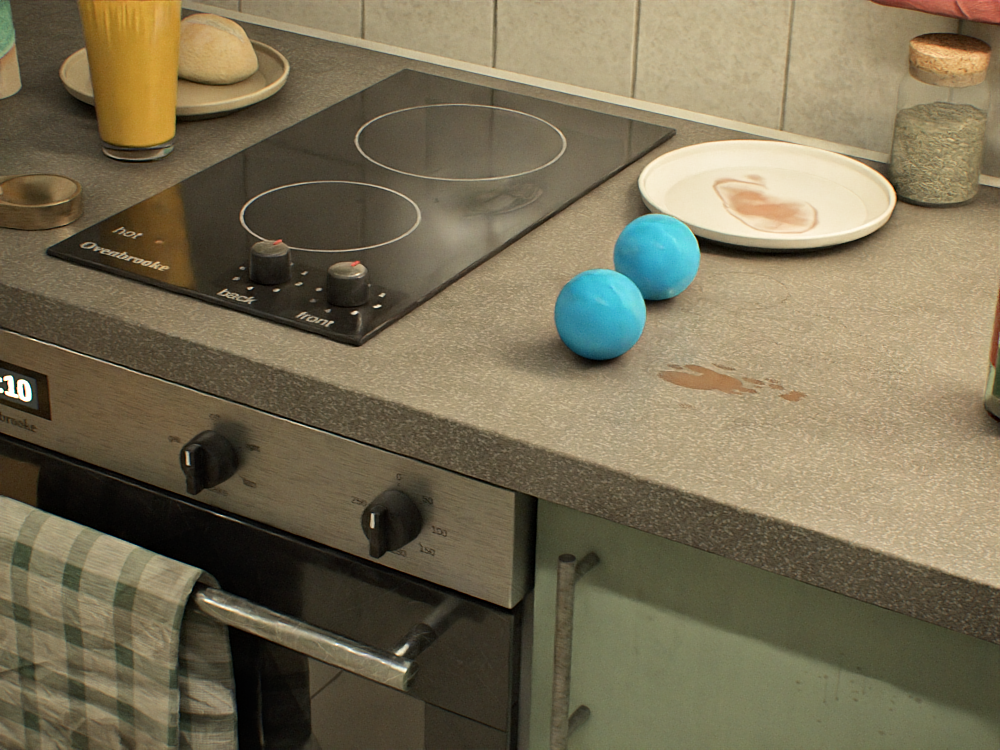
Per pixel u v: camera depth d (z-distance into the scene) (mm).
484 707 1526
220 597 1544
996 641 1265
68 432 1641
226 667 1620
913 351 1525
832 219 1722
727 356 1510
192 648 1611
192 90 1955
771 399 1454
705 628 1426
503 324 1548
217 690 1629
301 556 1562
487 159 1821
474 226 1691
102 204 1727
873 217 1718
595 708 1505
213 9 2178
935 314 1581
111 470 1633
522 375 1476
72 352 1604
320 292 1574
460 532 1472
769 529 1318
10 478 1698
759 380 1478
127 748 1628
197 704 1634
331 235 1668
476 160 1818
